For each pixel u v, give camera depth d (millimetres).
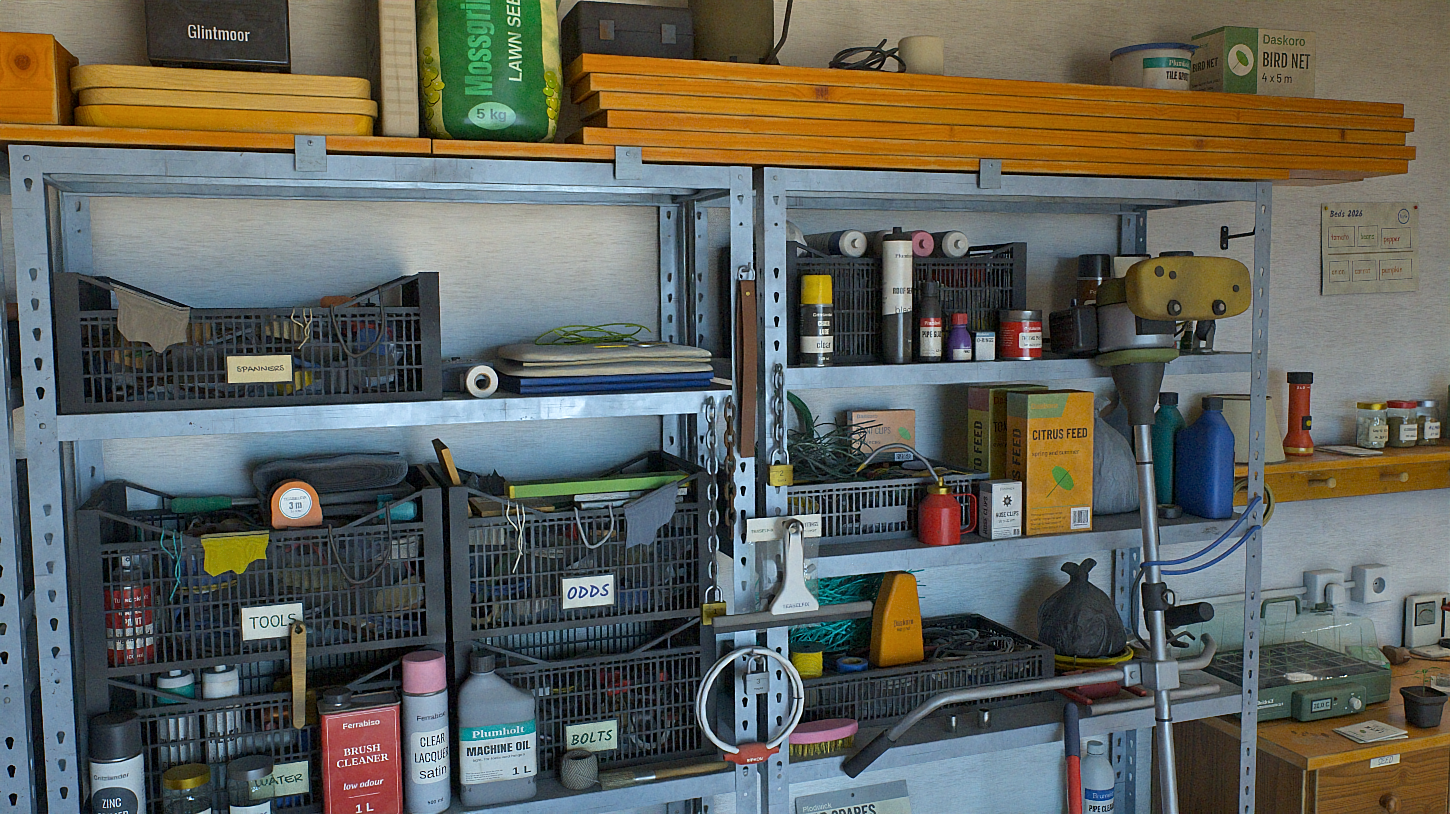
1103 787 2519
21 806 1578
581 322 2192
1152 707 2215
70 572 1936
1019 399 2116
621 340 2052
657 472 2020
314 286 2030
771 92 1860
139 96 1569
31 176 1527
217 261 1975
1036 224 2508
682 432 2240
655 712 1984
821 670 2131
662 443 2263
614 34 1881
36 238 1534
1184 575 2712
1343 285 2799
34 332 1873
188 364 1661
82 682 1954
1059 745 2630
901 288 1979
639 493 1969
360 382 1705
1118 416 2495
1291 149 2216
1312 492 2794
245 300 1994
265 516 1820
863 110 1913
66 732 1590
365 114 1671
